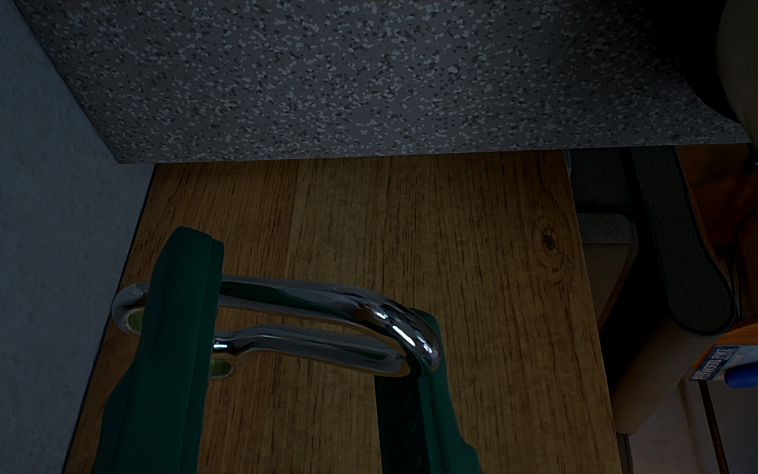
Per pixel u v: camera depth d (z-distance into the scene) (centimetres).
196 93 34.7
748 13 22.2
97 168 38.7
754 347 134.9
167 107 35.8
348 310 12.3
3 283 30.0
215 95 34.7
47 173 33.7
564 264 36.9
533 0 28.2
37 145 32.9
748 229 192.4
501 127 35.0
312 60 32.1
